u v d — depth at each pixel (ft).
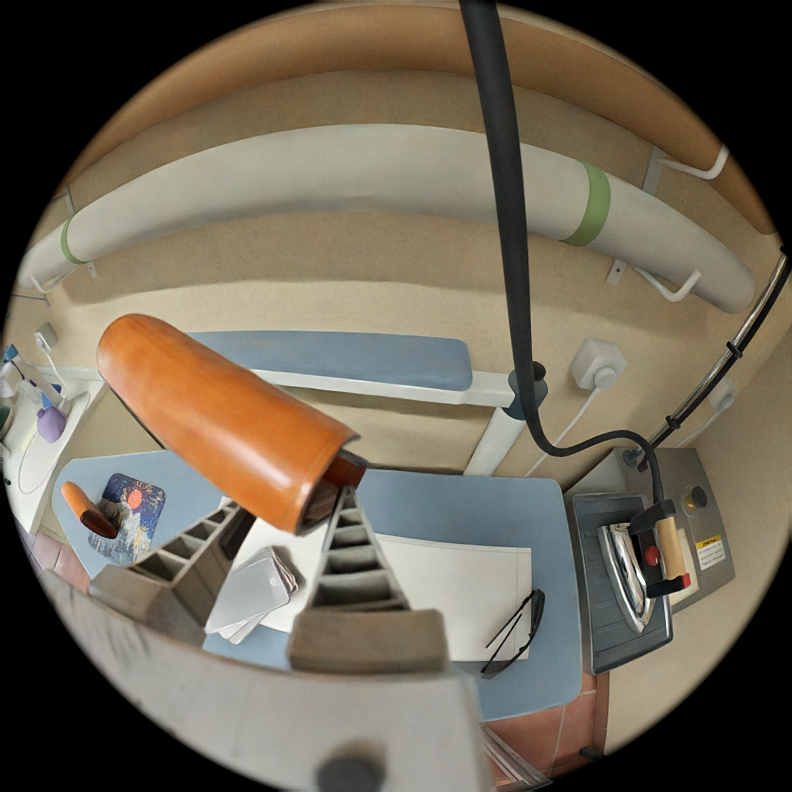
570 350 1.512
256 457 0.200
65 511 0.951
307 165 0.609
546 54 0.322
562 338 1.455
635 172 0.708
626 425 2.027
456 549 1.240
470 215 0.760
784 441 0.953
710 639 1.049
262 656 0.824
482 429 2.155
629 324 1.311
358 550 0.205
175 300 1.348
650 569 0.970
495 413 1.570
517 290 0.485
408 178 0.644
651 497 1.683
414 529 1.305
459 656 0.906
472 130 0.744
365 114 0.714
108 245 0.703
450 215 0.784
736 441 1.555
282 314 1.453
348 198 0.713
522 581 1.132
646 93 0.303
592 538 1.321
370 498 1.397
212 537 0.208
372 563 0.212
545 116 0.644
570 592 1.082
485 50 0.167
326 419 0.262
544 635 0.950
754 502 1.191
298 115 0.695
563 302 1.284
